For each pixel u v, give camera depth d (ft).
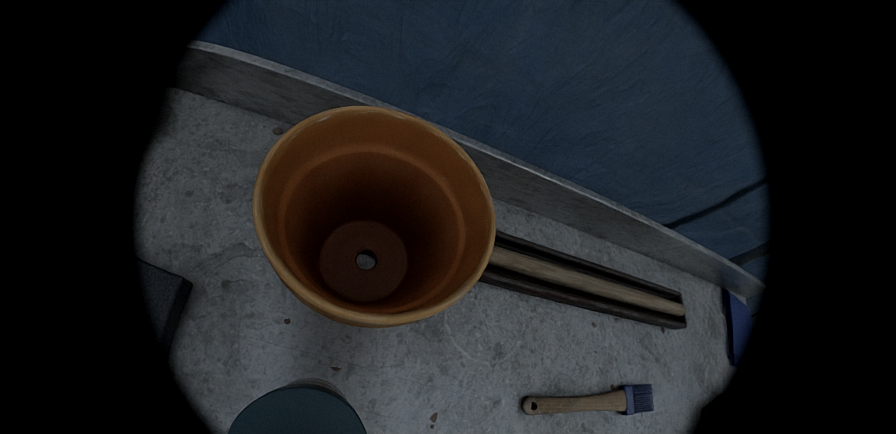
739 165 1.943
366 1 1.379
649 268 1.453
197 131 0.822
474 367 0.873
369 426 0.695
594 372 1.039
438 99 1.825
